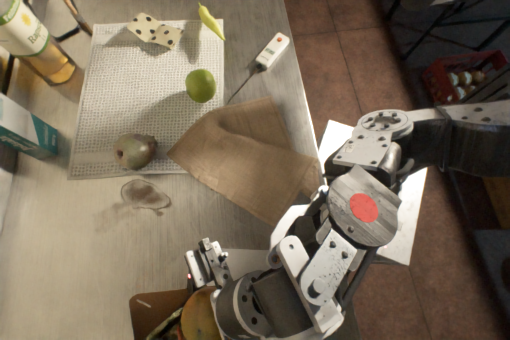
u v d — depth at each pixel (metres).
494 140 0.242
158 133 0.546
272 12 0.661
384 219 0.207
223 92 0.581
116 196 0.504
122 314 0.435
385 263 0.954
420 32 1.769
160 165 0.522
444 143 0.282
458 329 1.179
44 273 0.458
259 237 0.474
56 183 0.514
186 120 0.556
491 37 1.601
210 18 0.592
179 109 0.565
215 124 0.531
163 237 0.476
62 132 0.553
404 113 0.291
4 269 0.462
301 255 0.183
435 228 1.330
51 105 0.576
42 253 0.470
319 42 1.752
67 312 0.437
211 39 0.630
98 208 0.496
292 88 0.582
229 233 0.477
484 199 1.377
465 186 1.402
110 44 0.629
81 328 0.429
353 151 0.264
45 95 0.585
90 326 0.430
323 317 0.166
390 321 1.193
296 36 1.773
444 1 0.423
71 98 0.582
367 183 0.221
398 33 1.769
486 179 1.389
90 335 0.425
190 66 0.603
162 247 0.470
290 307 0.177
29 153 0.503
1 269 0.462
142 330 0.369
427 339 1.167
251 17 0.656
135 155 0.461
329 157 0.270
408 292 1.232
